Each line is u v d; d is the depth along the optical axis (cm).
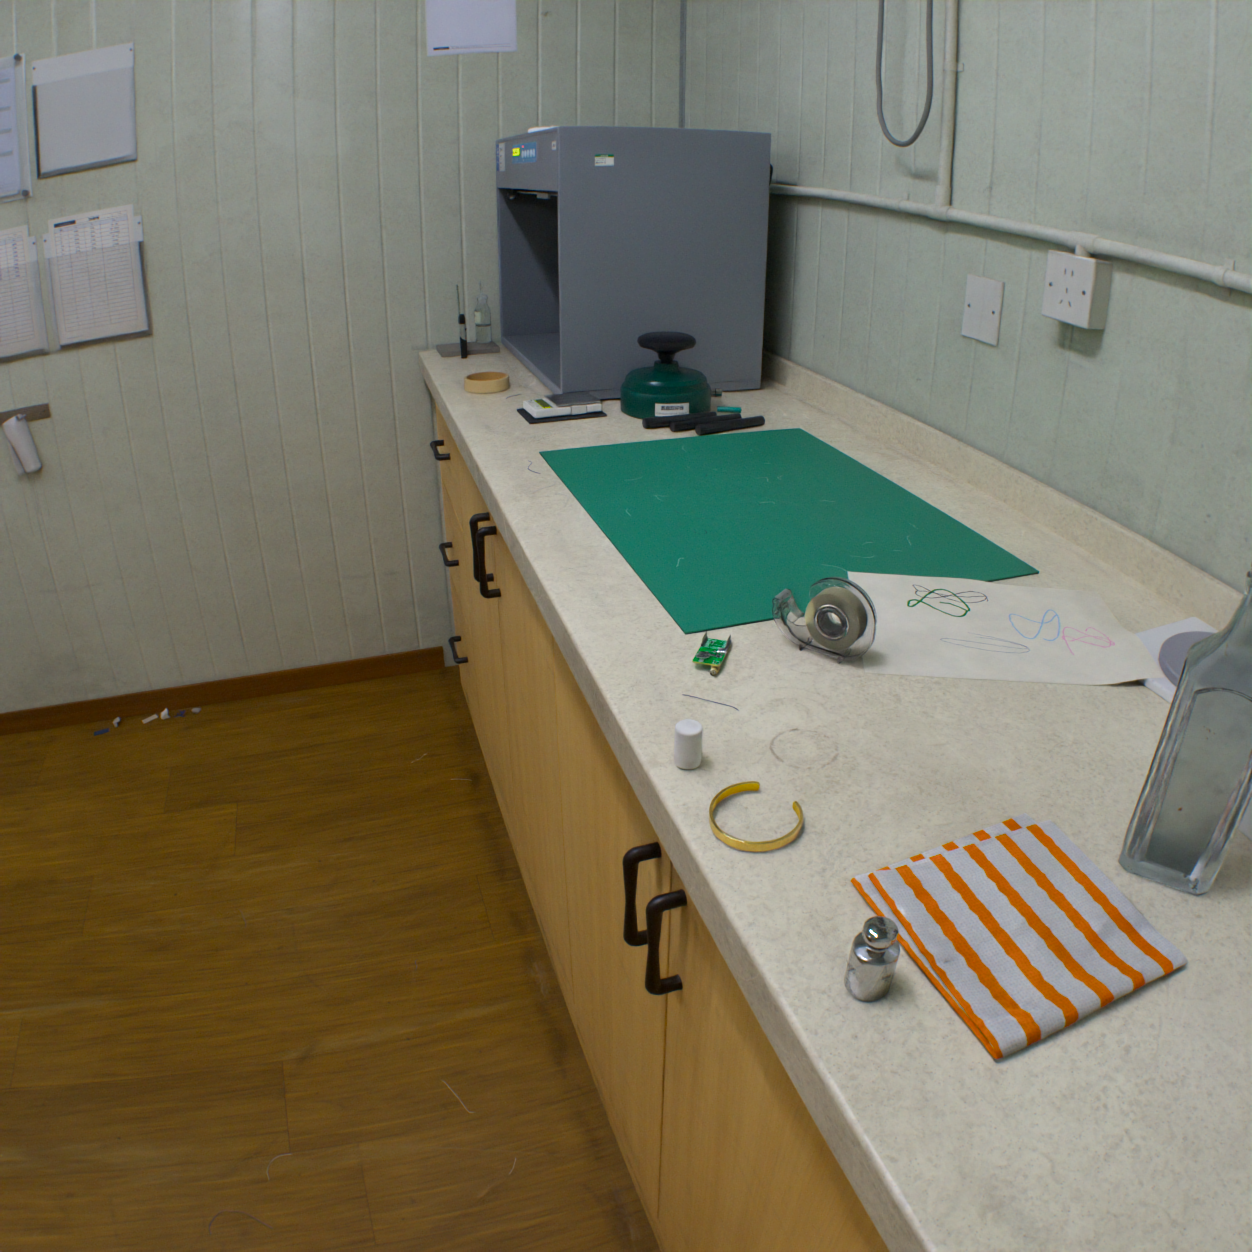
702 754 69.8
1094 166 93.9
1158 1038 43.9
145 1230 102.5
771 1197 61.7
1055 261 100.4
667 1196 97.8
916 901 54.5
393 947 161.4
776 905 55.4
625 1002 101.5
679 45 198.1
